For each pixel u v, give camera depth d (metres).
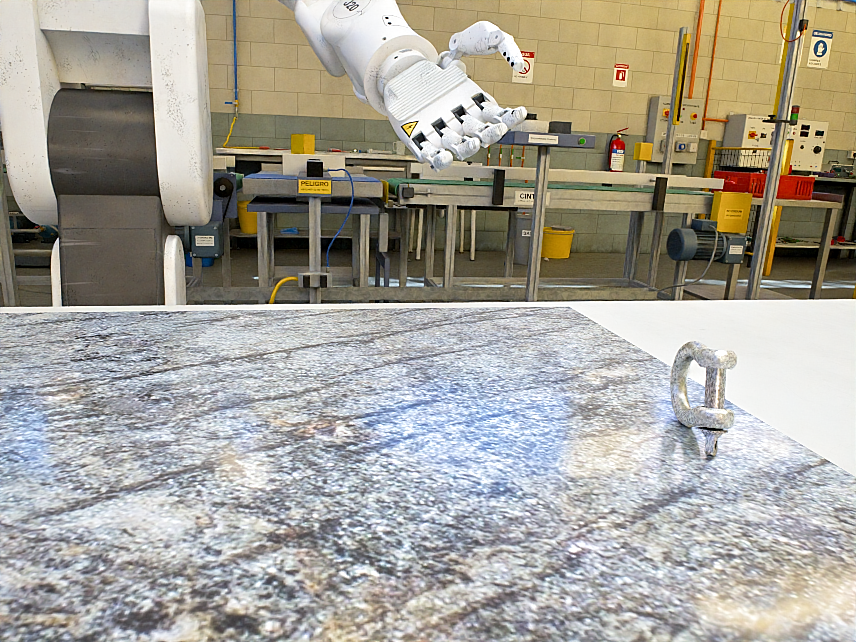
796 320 0.607
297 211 2.568
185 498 0.255
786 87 2.603
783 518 0.259
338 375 0.403
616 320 0.576
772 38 5.959
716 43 5.868
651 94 5.888
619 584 0.215
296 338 0.476
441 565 0.222
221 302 3.644
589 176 2.842
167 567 0.213
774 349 0.506
